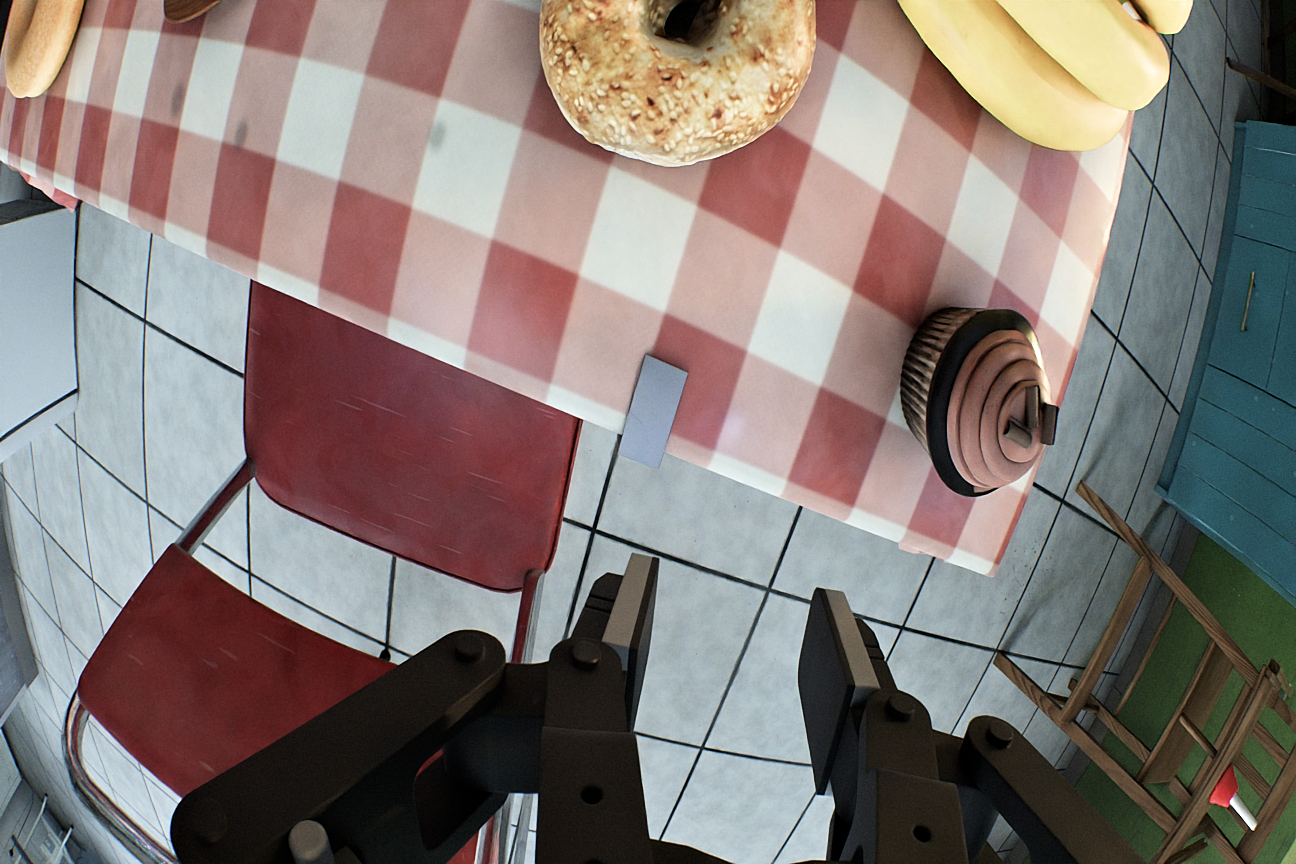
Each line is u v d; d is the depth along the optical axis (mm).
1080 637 1408
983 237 213
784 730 1260
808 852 1435
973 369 181
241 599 326
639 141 159
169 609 269
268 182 162
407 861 57
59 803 1063
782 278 206
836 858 75
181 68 137
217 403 846
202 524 371
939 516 247
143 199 147
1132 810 1267
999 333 182
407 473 498
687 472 1039
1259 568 839
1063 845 51
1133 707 1431
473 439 499
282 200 166
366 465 489
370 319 186
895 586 1192
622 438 212
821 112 191
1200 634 1223
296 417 463
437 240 183
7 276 386
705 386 213
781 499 1084
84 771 145
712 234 198
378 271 182
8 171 463
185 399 826
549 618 1080
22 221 409
